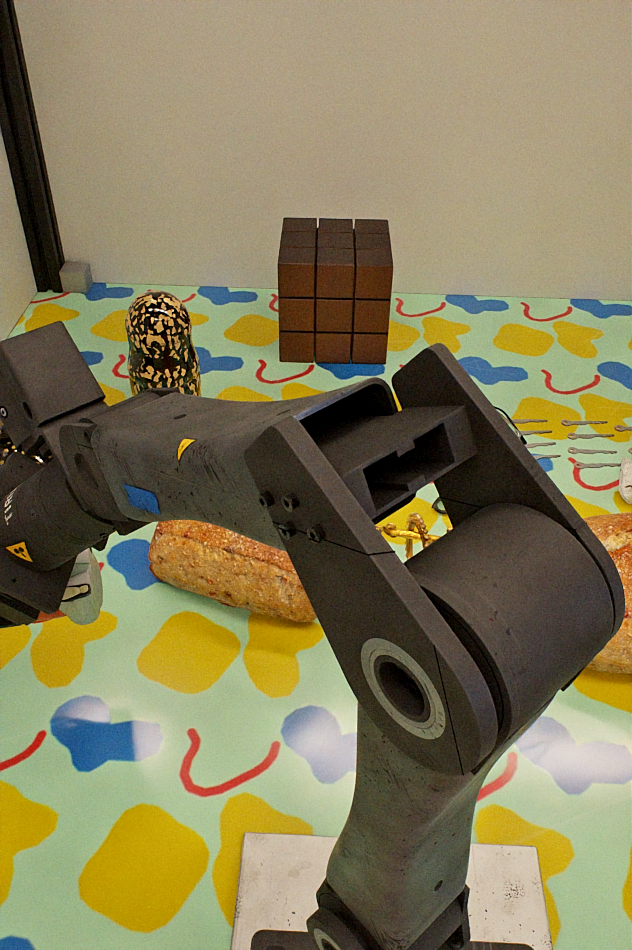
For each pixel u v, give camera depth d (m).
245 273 1.304
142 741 0.687
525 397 1.091
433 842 0.369
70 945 0.565
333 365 1.145
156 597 0.810
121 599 0.807
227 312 1.256
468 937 0.482
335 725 0.702
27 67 1.122
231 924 0.577
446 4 1.052
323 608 0.278
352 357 1.140
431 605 0.241
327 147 1.173
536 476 0.277
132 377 0.968
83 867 0.606
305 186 1.211
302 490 0.255
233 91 1.130
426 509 0.916
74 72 1.123
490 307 1.282
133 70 1.118
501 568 0.258
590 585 0.266
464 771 0.253
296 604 0.752
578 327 1.238
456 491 0.310
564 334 1.221
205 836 0.625
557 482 0.956
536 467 0.279
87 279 1.292
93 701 0.716
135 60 1.110
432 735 0.259
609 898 0.595
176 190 1.223
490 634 0.243
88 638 0.770
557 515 0.276
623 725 0.706
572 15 1.054
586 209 1.215
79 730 0.694
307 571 0.275
